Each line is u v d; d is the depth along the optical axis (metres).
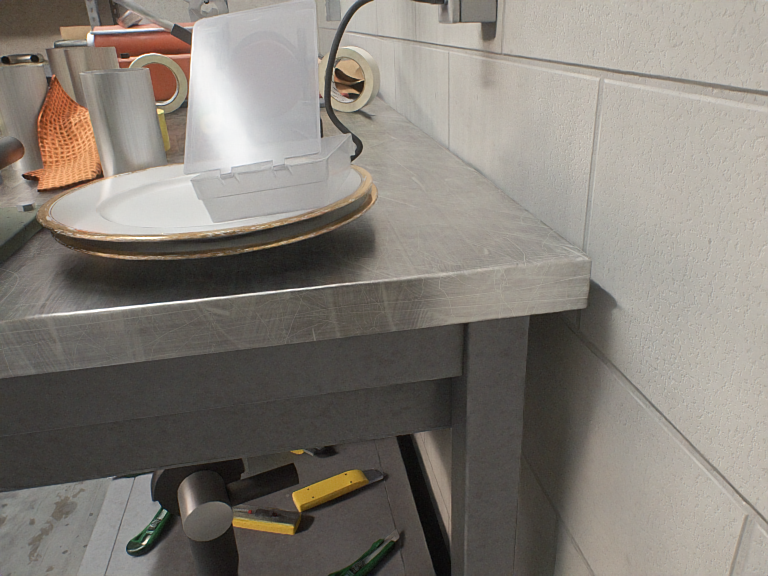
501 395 0.481
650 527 0.413
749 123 0.285
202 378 0.440
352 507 1.166
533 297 0.414
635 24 0.368
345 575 1.013
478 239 0.452
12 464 0.489
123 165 0.588
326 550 1.074
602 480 0.477
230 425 0.510
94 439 0.493
